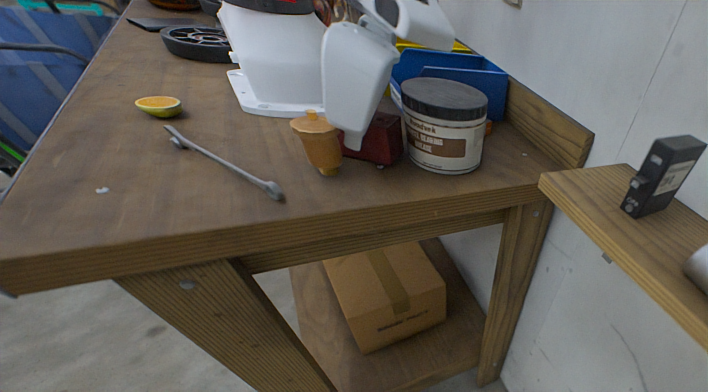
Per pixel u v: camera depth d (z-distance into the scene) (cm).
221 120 39.7
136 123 35.8
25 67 105.1
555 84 48.3
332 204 32.8
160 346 102.1
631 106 38.4
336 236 34.3
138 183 29.4
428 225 48.4
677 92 33.3
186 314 34.8
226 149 35.7
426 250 123.6
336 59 26.1
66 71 110.0
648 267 26.2
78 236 24.3
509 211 53.9
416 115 36.0
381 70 27.7
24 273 23.0
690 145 27.1
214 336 38.8
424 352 93.5
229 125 39.3
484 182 42.0
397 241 47.5
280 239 31.3
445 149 38.5
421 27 26.6
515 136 54.9
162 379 95.7
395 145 39.7
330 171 35.7
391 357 90.3
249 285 36.9
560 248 60.1
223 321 37.9
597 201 32.4
